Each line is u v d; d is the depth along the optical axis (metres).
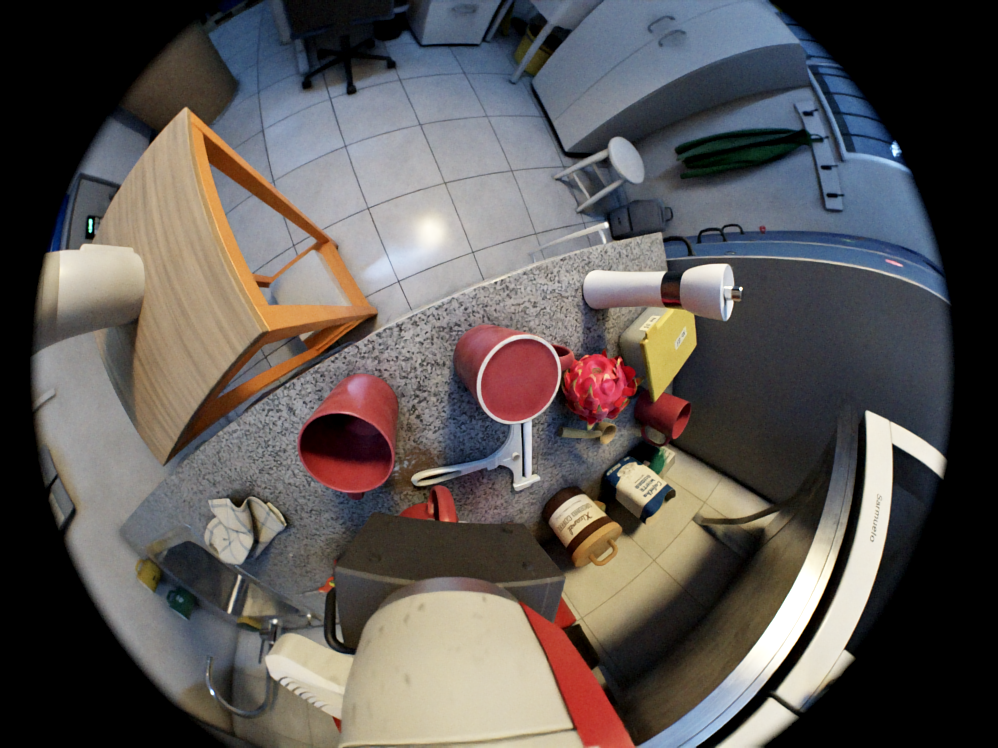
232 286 0.131
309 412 0.209
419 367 0.245
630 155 0.740
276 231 0.673
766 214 0.485
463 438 0.290
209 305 0.122
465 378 0.203
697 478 0.422
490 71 0.701
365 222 0.835
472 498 0.327
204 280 0.112
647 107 0.500
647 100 0.448
